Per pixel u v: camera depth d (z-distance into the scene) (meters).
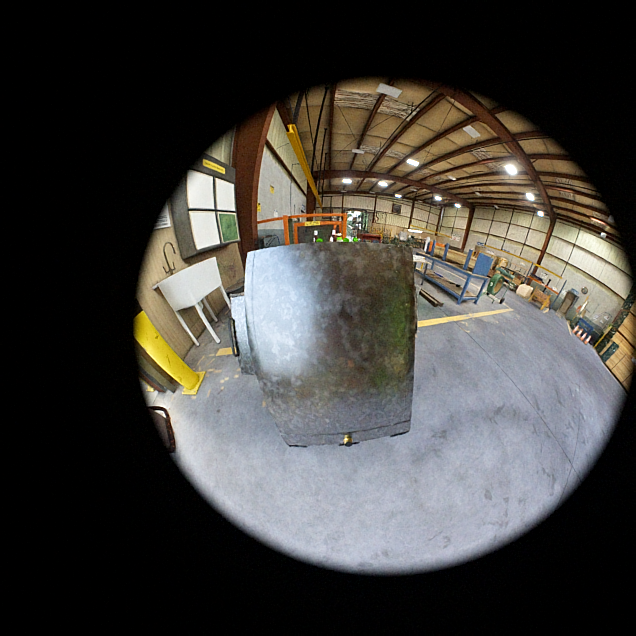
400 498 0.340
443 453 0.540
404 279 0.375
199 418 0.284
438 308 1.962
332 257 0.314
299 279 0.297
